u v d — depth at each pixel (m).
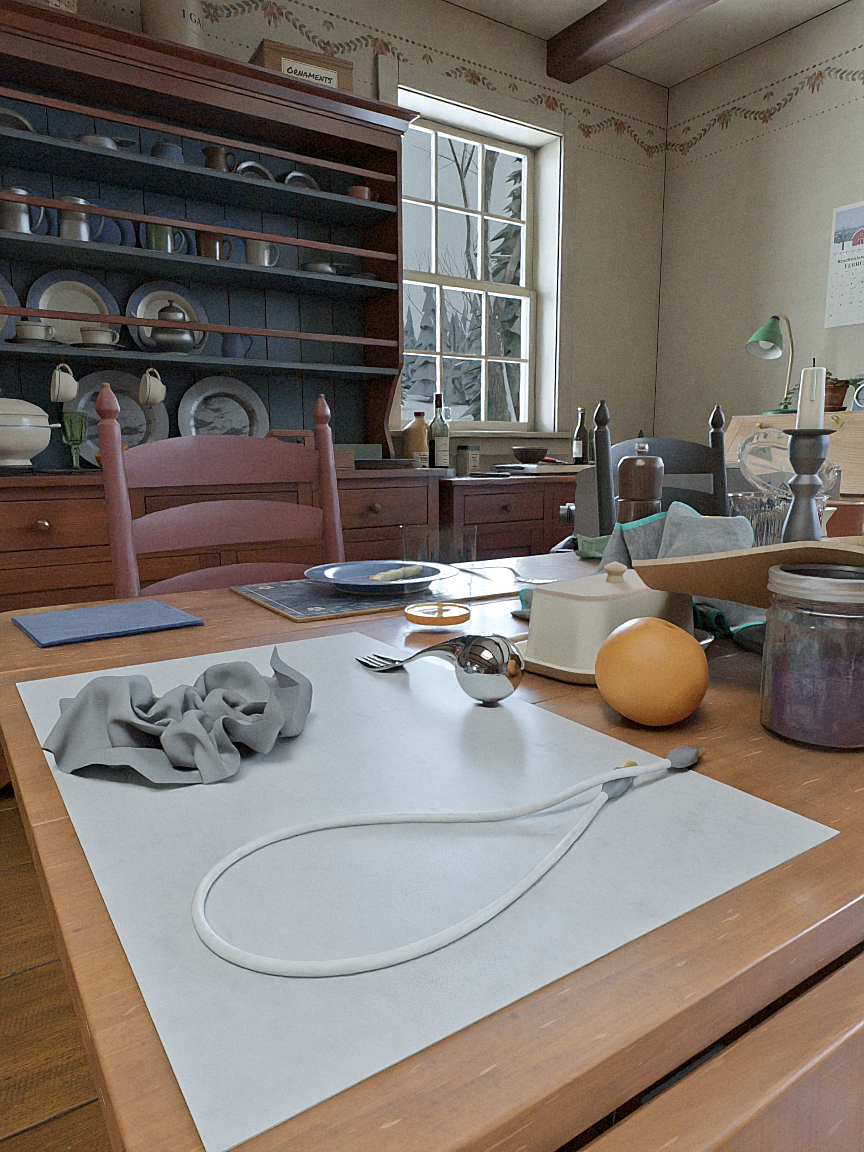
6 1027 1.232
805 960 0.279
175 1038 0.226
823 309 3.102
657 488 0.805
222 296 2.576
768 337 2.959
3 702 0.531
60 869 0.319
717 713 0.505
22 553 1.936
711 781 0.400
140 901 0.295
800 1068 0.243
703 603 0.708
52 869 0.319
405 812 0.357
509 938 0.272
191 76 2.188
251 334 2.401
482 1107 0.203
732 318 3.448
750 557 0.481
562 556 1.258
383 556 2.532
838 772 0.412
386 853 0.329
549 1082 0.211
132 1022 0.234
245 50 2.525
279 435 2.367
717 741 0.457
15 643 0.696
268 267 2.399
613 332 3.628
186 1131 0.196
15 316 2.221
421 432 2.910
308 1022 0.232
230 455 1.235
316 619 0.783
